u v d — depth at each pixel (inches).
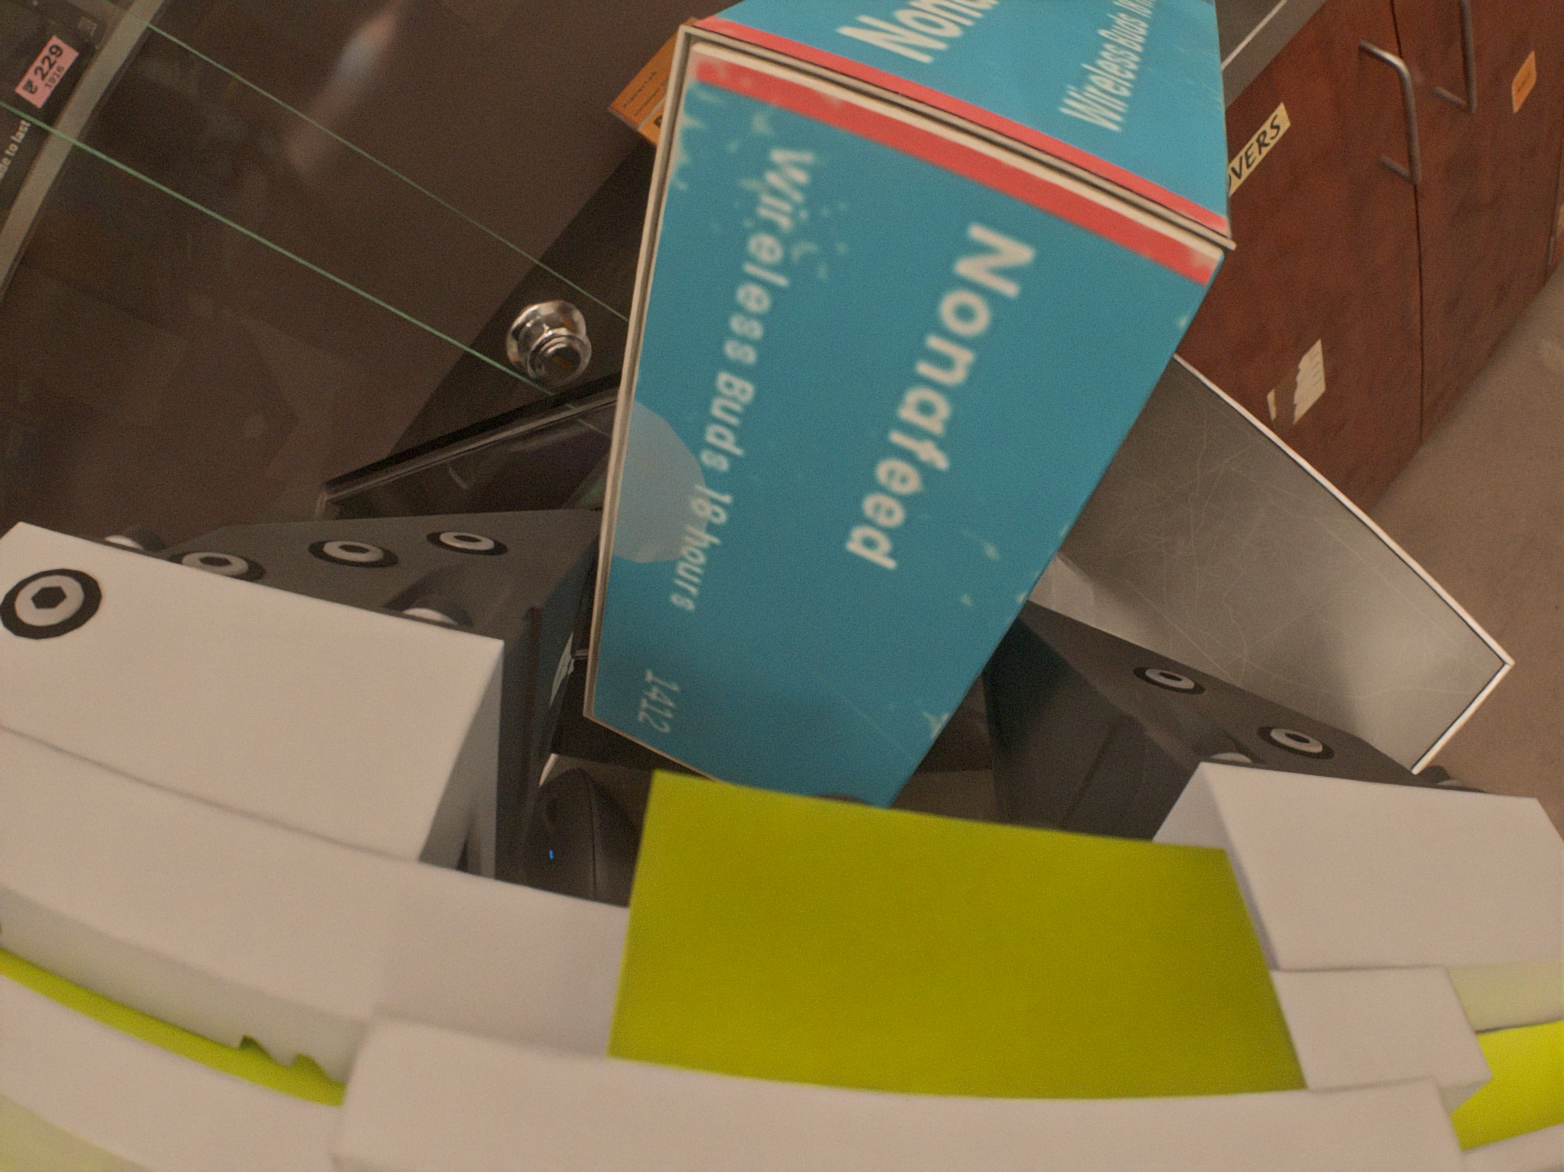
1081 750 3.58
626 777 18.93
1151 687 3.75
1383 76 19.50
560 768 19.99
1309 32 17.09
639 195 21.56
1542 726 36.89
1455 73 21.16
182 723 1.97
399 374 23.10
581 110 20.89
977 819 14.80
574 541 4.23
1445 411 39.98
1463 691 11.14
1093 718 3.54
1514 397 41.52
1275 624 13.04
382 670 2.32
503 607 3.02
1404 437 38.28
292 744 2.03
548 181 21.75
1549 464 39.63
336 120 17.96
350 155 18.68
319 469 23.56
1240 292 22.44
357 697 2.21
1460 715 11.09
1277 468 13.62
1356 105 19.73
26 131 10.61
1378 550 12.40
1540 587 38.65
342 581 2.88
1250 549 13.55
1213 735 3.36
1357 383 30.77
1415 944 2.13
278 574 2.78
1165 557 14.30
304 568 2.91
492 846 2.89
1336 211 22.42
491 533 4.02
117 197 16.15
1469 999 2.18
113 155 15.52
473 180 20.71
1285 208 21.04
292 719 2.09
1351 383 30.44
